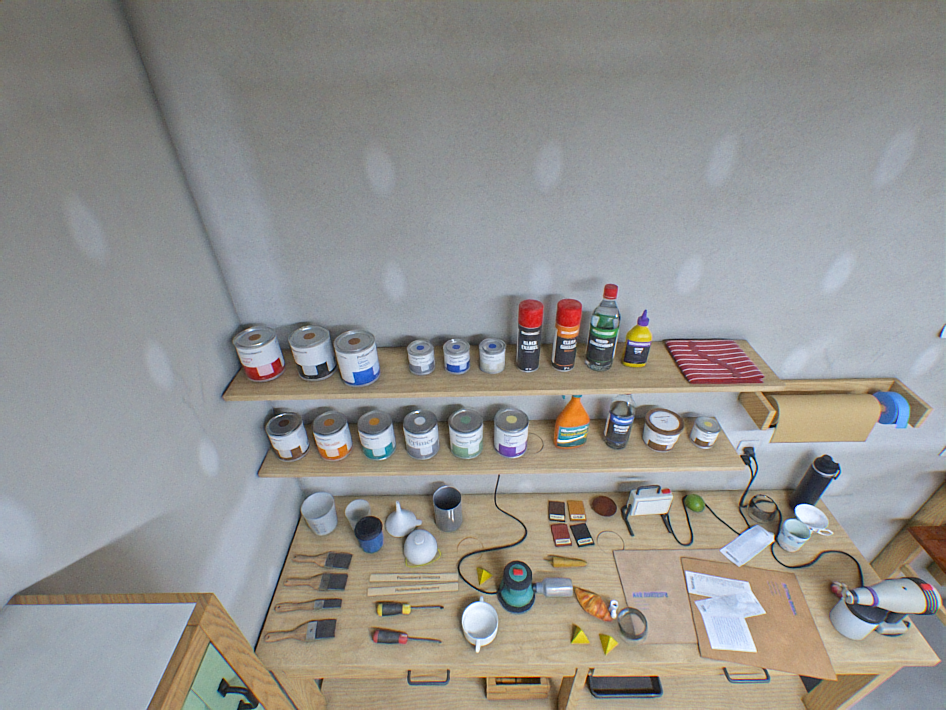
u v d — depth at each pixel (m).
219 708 0.684
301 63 0.974
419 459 1.450
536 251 1.222
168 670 0.595
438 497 1.701
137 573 0.929
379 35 0.945
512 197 1.138
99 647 0.619
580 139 1.060
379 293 1.297
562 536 1.654
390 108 1.023
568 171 1.101
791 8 0.917
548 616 1.441
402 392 1.227
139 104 0.961
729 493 1.792
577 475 1.758
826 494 1.822
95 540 0.829
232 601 1.282
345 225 1.181
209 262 1.204
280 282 1.278
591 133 1.052
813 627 1.391
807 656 1.329
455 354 1.241
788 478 1.765
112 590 0.865
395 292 1.295
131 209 0.933
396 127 1.046
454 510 1.624
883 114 1.028
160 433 1.005
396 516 1.676
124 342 0.907
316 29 0.939
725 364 1.271
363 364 1.212
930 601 1.250
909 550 1.920
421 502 1.797
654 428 1.408
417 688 1.877
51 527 0.744
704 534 1.654
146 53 0.964
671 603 1.459
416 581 1.543
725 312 1.331
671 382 1.231
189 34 0.945
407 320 1.350
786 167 1.095
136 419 0.935
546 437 1.515
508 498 1.801
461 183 1.119
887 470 1.736
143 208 0.967
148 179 0.983
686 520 1.702
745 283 1.276
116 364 0.886
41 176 0.739
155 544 0.982
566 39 0.948
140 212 0.958
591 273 1.259
